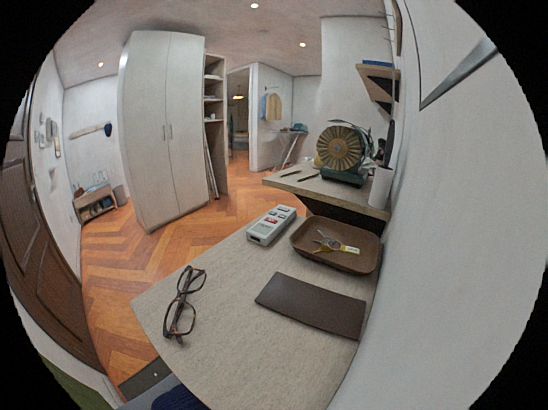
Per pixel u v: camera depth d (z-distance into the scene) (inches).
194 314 7.48
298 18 41.16
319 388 4.73
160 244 59.71
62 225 32.12
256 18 41.83
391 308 5.25
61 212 33.79
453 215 2.86
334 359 6.04
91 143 62.11
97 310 26.90
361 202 16.40
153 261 51.12
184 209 77.54
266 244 13.81
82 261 40.80
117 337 23.19
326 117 60.49
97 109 55.92
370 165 32.86
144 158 53.31
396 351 2.85
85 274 36.12
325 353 6.41
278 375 5.48
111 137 74.49
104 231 62.06
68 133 42.28
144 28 25.84
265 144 144.98
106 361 15.12
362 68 20.51
